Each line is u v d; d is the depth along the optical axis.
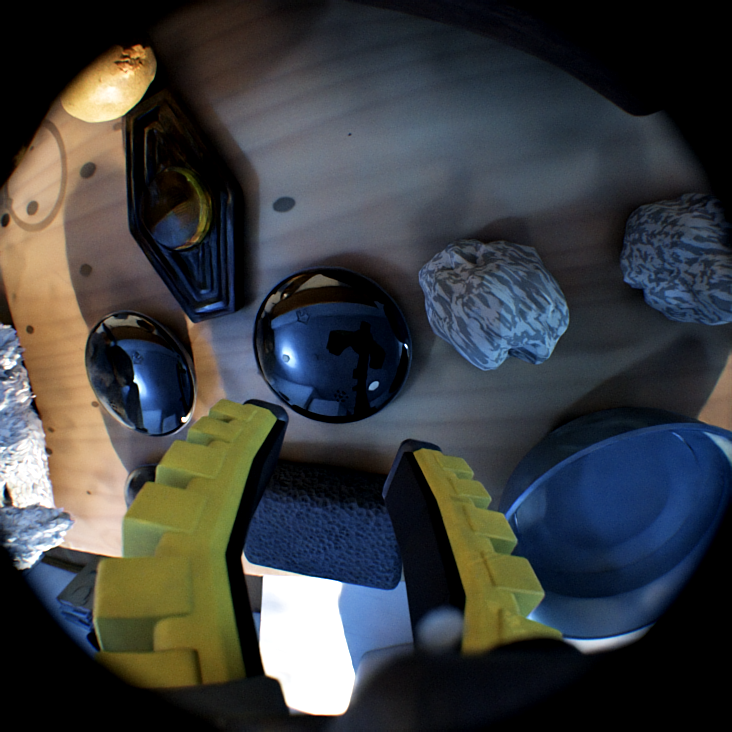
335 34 0.131
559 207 0.137
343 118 0.142
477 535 0.073
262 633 0.369
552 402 0.165
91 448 0.242
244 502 0.064
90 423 0.233
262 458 0.078
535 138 0.131
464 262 0.122
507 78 0.125
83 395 0.226
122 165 0.167
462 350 0.124
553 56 0.080
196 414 0.210
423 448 0.103
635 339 0.148
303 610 0.338
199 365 0.197
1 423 0.192
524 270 0.113
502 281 0.111
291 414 0.196
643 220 0.112
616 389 0.156
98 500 0.262
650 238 0.110
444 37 0.124
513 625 0.052
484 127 0.133
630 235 0.119
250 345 0.187
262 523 0.185
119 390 0.187
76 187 0.176
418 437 0.185
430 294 0.133
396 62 0.131
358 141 0.144
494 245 0.123
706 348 0.141
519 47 0.087
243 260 0.172
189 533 0.052
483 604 0.056
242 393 0.198
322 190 0.154
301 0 0.128
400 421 0.184
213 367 0.196
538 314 0.113
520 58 0.122
